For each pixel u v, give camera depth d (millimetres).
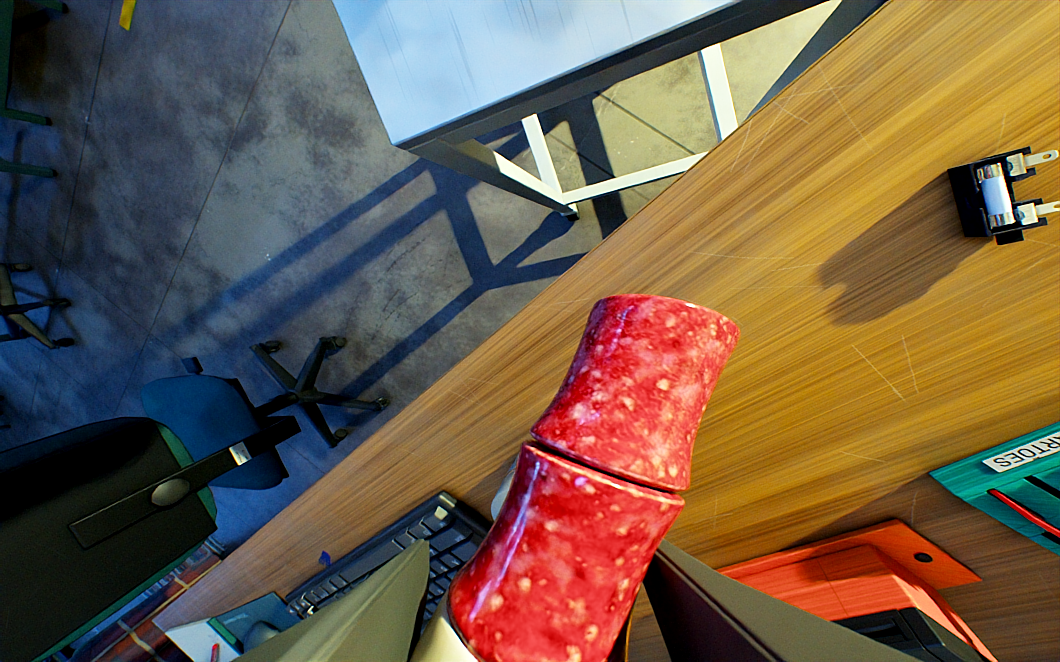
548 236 932
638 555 61
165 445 732
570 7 201
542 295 216
